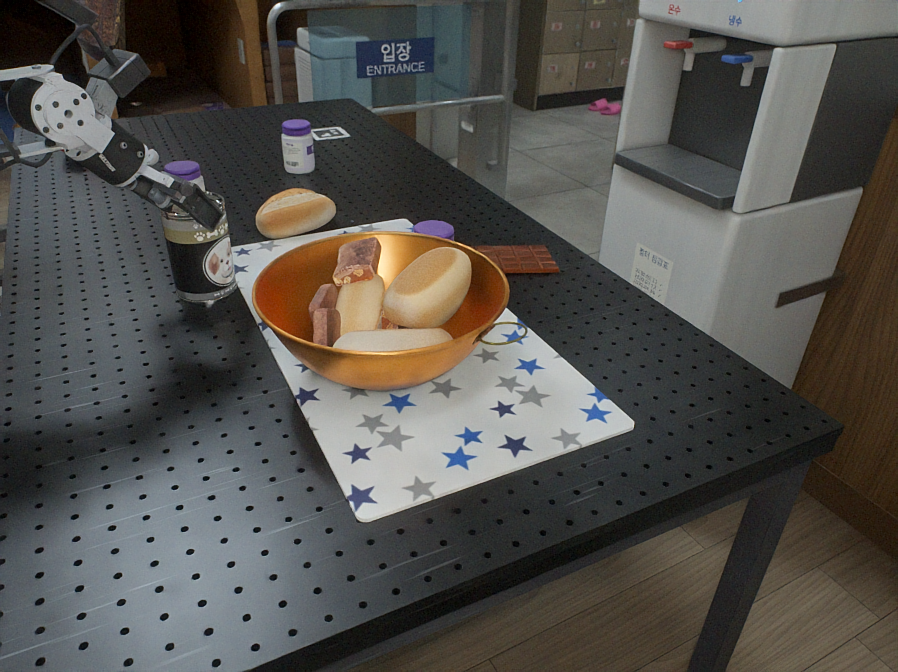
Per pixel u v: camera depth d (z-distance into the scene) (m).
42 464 0.604
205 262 0.819
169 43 5.262
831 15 1.024
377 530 0.551
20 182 1.180
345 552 0.532
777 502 0.723
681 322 0.840
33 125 0.632
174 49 5.298
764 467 0.646
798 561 1.441
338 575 0.513
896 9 1.088
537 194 3.215
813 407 0.703
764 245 1.224
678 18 1.159
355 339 0.633
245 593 0.498
